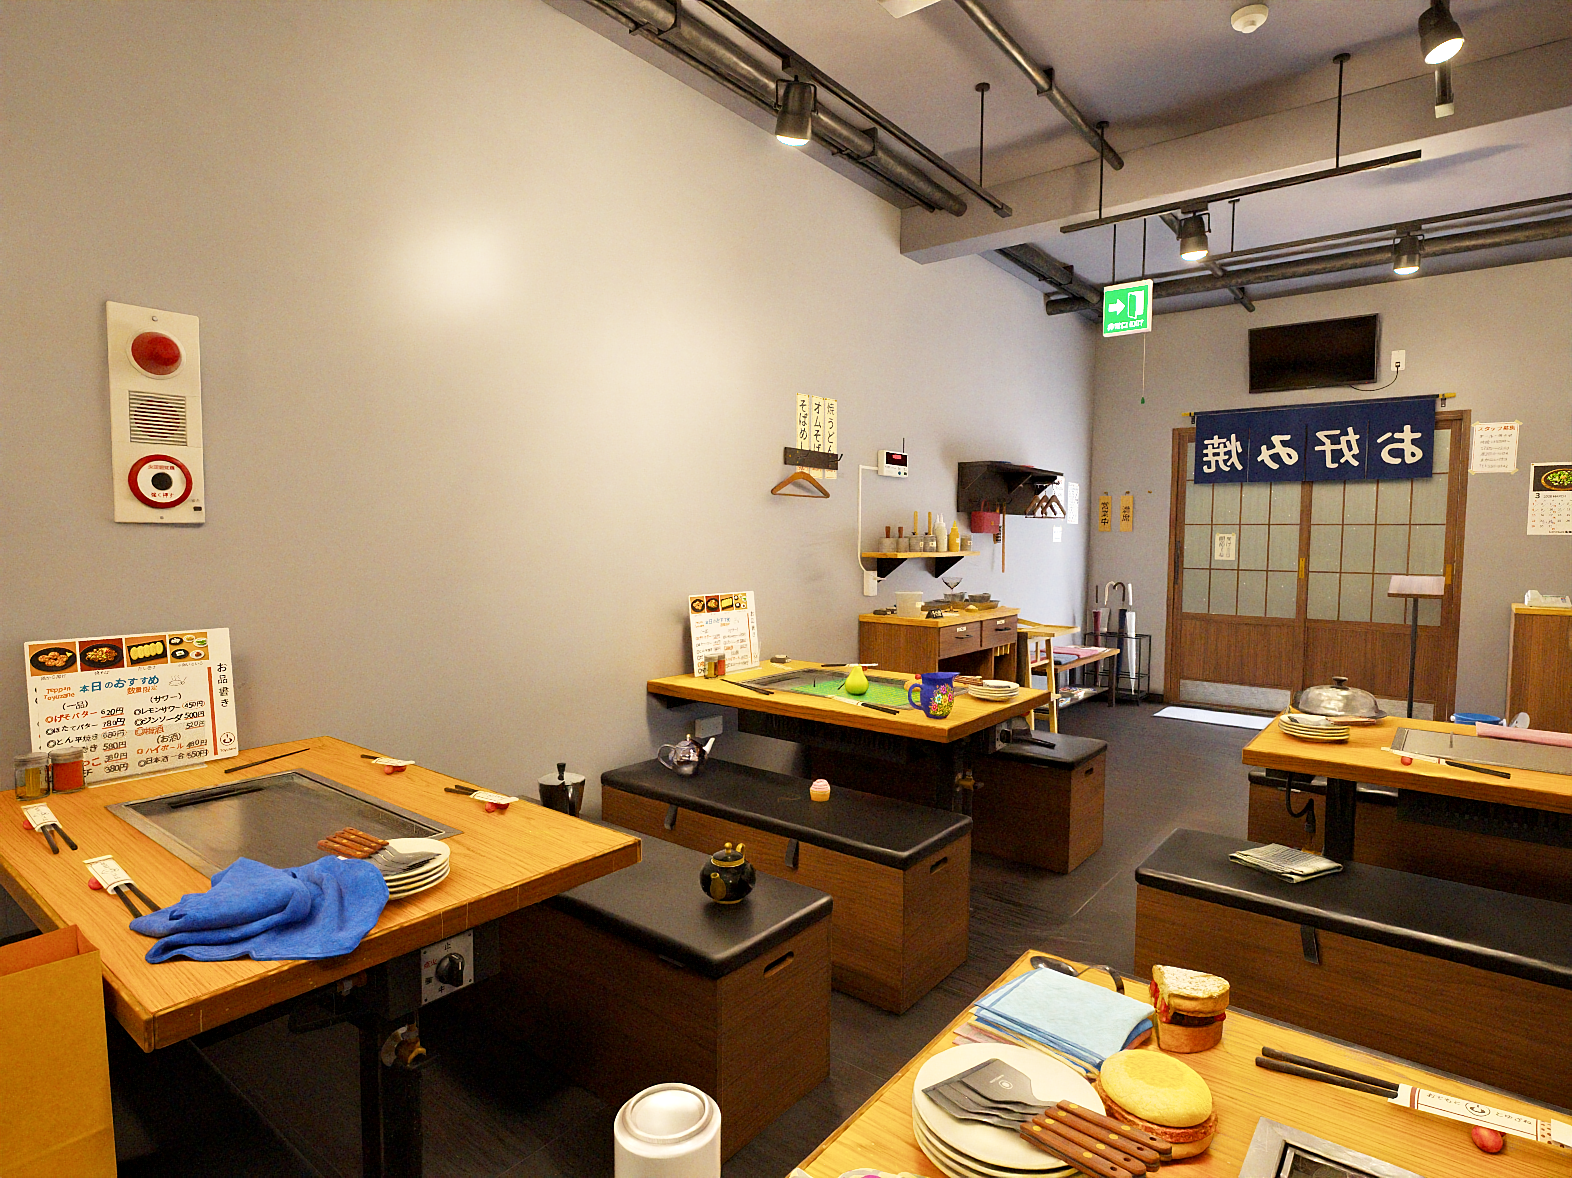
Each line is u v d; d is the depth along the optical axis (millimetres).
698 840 2616
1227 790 4183
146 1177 1055
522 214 2613
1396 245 4613
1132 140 3530
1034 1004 912
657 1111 548
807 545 3821
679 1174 508
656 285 3052
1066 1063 827
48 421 1761
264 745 2111
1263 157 3316
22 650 1745
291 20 2084
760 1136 1754
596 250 2838
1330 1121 775
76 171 1778
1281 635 5944
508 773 2663
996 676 4701
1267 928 1923
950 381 4796
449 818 1582
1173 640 6369
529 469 2674
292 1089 1887
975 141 3553
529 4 2599
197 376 1957
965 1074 768
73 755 1706
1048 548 6032
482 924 1260
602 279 2863
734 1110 1689
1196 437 6110
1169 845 2238
